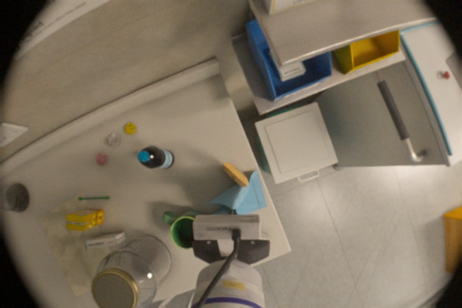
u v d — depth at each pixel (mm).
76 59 377
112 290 425
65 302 632
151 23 379
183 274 635
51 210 644
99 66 429
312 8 273
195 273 634
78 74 420
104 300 424
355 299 1500
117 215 643
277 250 635
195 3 374
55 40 309
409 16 273
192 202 643
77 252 638
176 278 634
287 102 521
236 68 713
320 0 274
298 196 1534
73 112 551
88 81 459
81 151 651
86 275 635
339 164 1352
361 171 1537
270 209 640
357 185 1533
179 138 650
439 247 1507
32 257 639
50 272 637
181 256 637
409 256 1508
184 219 631
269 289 1510
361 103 905
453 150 574
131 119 654
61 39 315
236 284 250
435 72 584
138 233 640
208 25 450
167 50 479
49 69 363
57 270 637
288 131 1030
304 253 1518
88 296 633
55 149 652
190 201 643
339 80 522
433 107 571
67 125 584
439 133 578
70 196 646
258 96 522
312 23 272
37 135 567
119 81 515
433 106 569
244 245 337
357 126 1004
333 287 1506
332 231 1522
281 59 271
